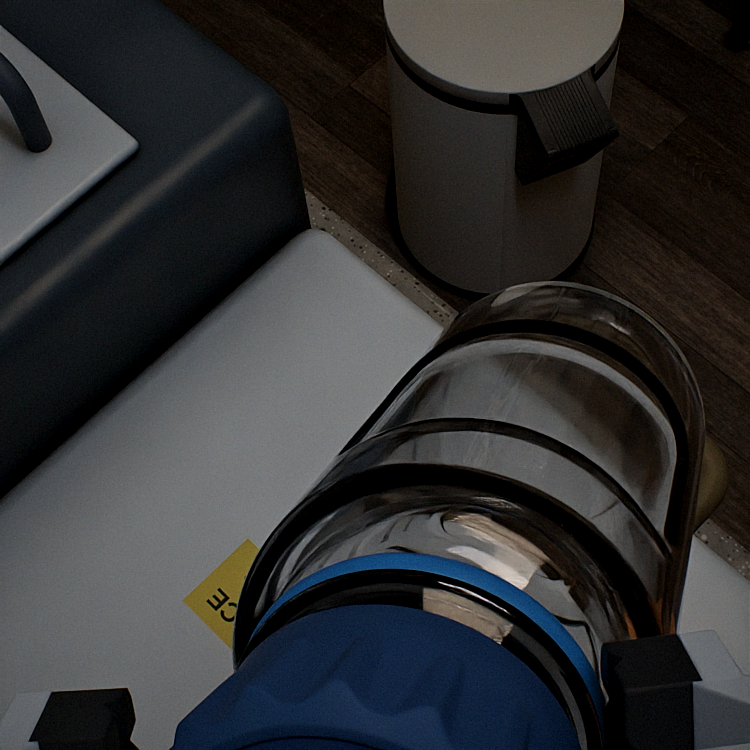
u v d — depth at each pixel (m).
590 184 1.636
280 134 0.464
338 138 1.899
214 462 0.469
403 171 1.639
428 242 1.711
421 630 0.165
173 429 0.475
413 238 1.745
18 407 0.448
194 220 0.457
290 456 0.468
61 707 0.166
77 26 0.477
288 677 0.155
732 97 1.891
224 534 0.457
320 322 0.491
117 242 0.439
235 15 2.014
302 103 1.931
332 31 1.988
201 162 0.449
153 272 0.459
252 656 0.172
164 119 0.455
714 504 0.508
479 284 1.738
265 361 0.485
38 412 0.459
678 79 1.911
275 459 0.468
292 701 0.150
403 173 1.643
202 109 0.456
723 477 0.510
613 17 1.422
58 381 0.457
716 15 1.960
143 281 0.458
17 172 0.442
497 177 1.523
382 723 0.146
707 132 1.867
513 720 0.154
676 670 0.160
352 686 0.149
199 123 0.453
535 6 1.425
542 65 1.393
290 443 0.470
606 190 1.833
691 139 1.863
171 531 0.458
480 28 1.416
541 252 1.683
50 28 0.477
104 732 0.158
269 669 0.156
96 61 0.469
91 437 0.476
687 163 1.845
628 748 0.162
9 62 0.421
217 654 0.438
